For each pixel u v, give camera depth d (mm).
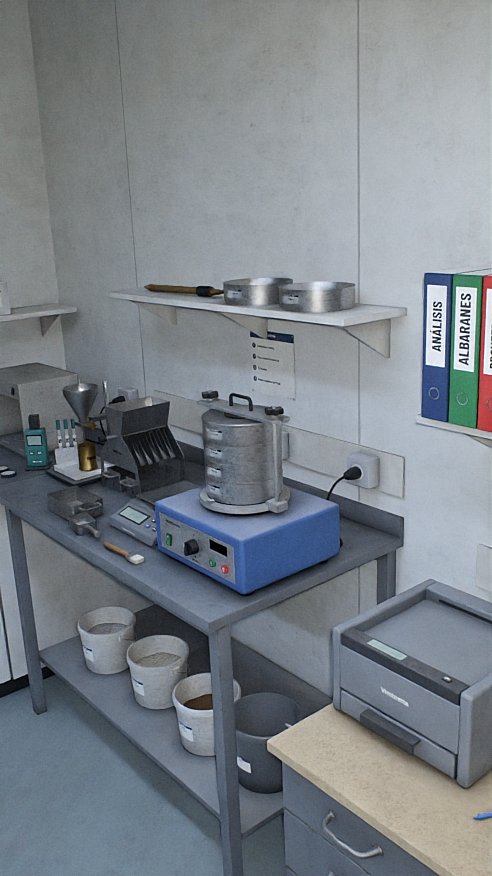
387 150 2043
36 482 2873
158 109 2744
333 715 1770
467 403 1673
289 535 2004
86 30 2980
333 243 2256
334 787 1553
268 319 2540
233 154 2498
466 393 1670
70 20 3049
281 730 2387
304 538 2042
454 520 2136
